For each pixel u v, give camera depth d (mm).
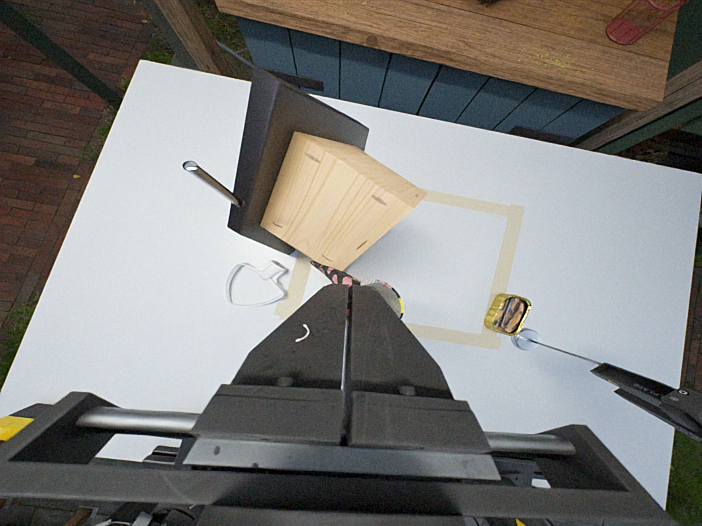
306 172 147
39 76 1098
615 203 446
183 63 1069
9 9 554
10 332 972
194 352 366
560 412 401
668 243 446
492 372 399
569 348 413
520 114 478
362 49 402
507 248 421
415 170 421
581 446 56
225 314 375
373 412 51
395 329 89
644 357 422
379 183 140
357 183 138
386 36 362
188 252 379
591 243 434
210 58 613
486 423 390
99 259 368
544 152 444
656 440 410
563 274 425
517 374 402
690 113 479
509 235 423
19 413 318
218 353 369
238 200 155
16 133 1068
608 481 50
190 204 386
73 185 1067
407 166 421
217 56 629
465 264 412
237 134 403
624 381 249
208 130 400
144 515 221
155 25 1165
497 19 378
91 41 1132
